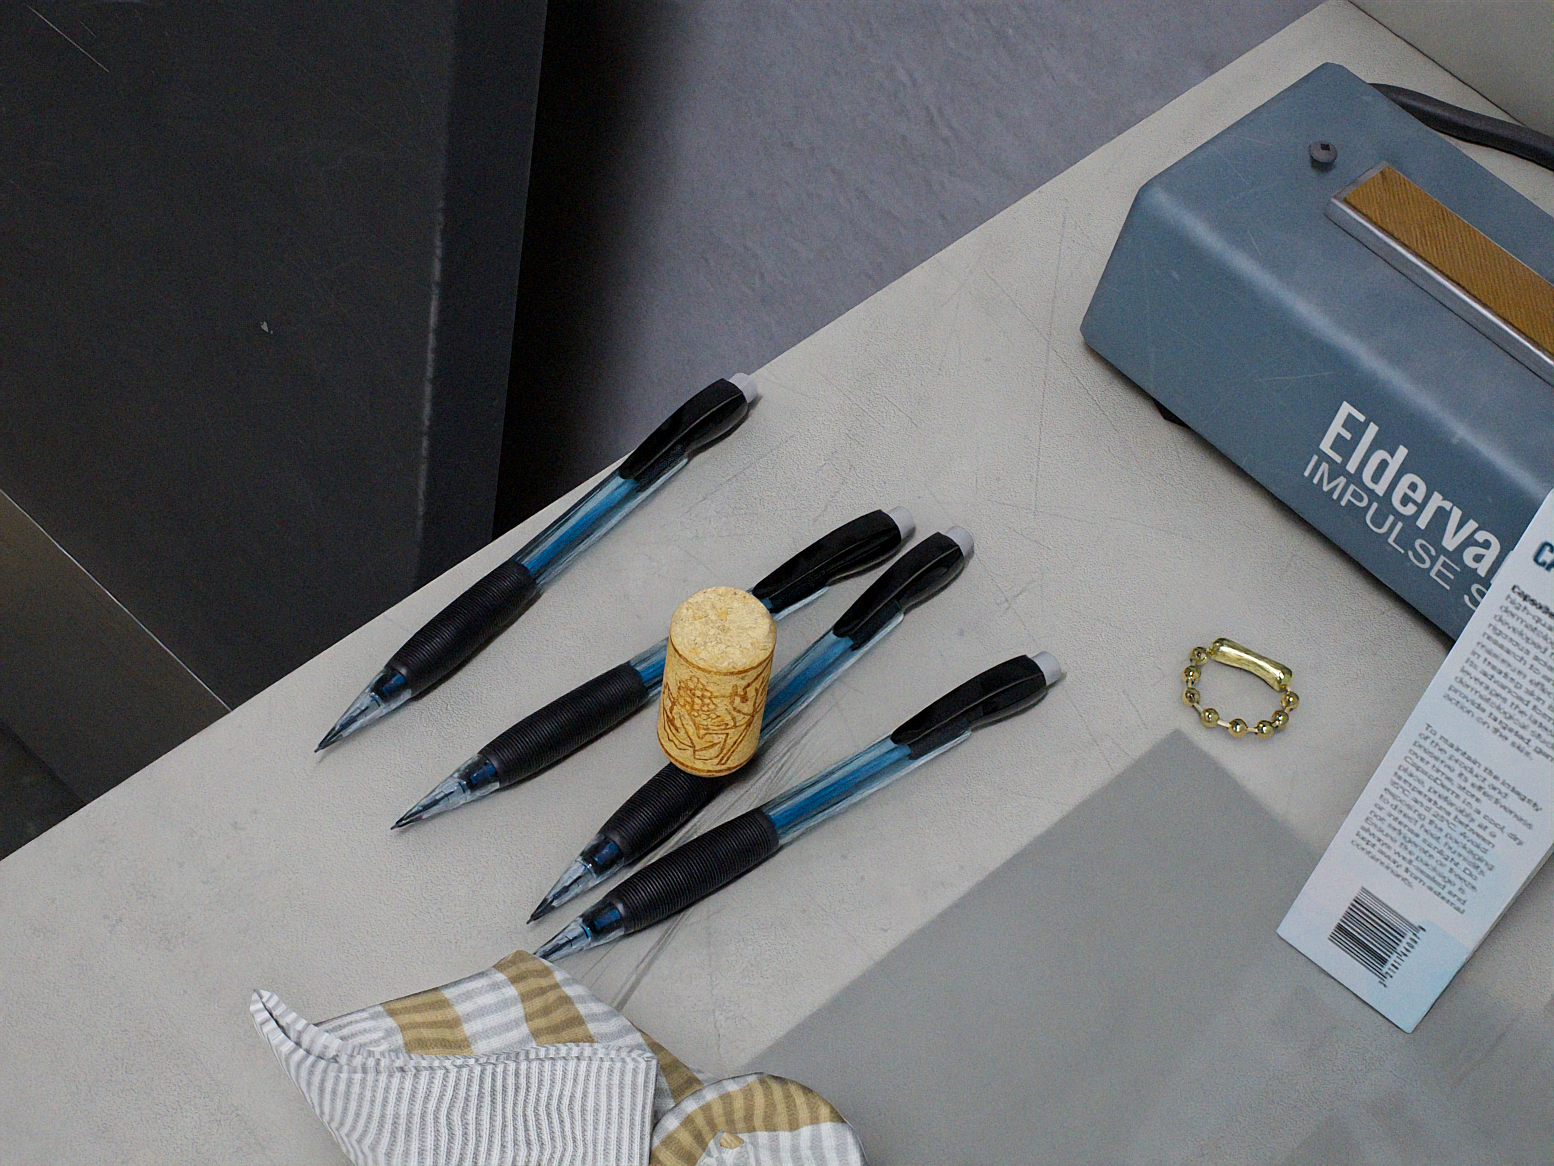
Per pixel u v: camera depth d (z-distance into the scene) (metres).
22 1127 0.494
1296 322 0.598
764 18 0.989
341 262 0.968
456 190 0.897
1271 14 0.809
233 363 1.078
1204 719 0.591
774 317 1.085
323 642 1.166
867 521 0.599
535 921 0.537
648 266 1.134
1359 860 0.529
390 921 0.532
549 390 1.252
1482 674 0.478
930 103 0.946
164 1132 0.498
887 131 0.971
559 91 1.115
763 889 0.550
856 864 0.557
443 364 0.969
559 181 1.151
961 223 0.967
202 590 1.232
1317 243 0.609
